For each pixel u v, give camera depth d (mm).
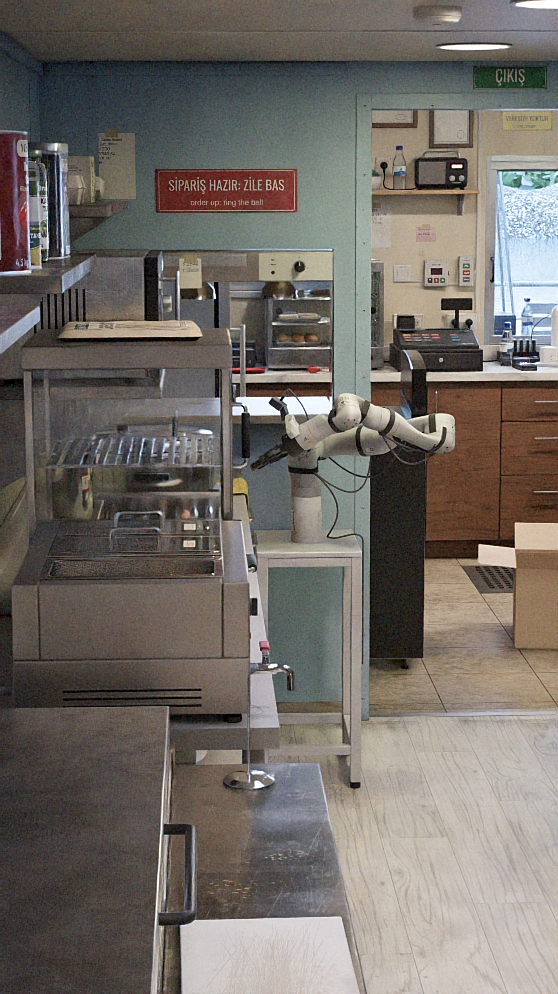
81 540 3545
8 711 3055
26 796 2629
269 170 6069
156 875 2327
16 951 2097
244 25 4657
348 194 6095
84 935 2141
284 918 2416
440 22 4181
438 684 6854
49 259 3817
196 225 6092
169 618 3222
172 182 6063
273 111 6041
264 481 6243
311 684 6367
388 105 6047
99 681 3236
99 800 2611
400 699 6656
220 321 7504
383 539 6958
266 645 3387
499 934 4570
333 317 6181
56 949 2103
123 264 4227
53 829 2494
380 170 9301
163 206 6074
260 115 6041
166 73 5993
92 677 3234
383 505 6936
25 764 2775
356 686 5618
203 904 2501
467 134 9324
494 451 9013
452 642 7481
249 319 9444
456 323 9287
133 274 4231
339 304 6154
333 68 6012
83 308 4239
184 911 2271
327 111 6048
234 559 3411
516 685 6836
